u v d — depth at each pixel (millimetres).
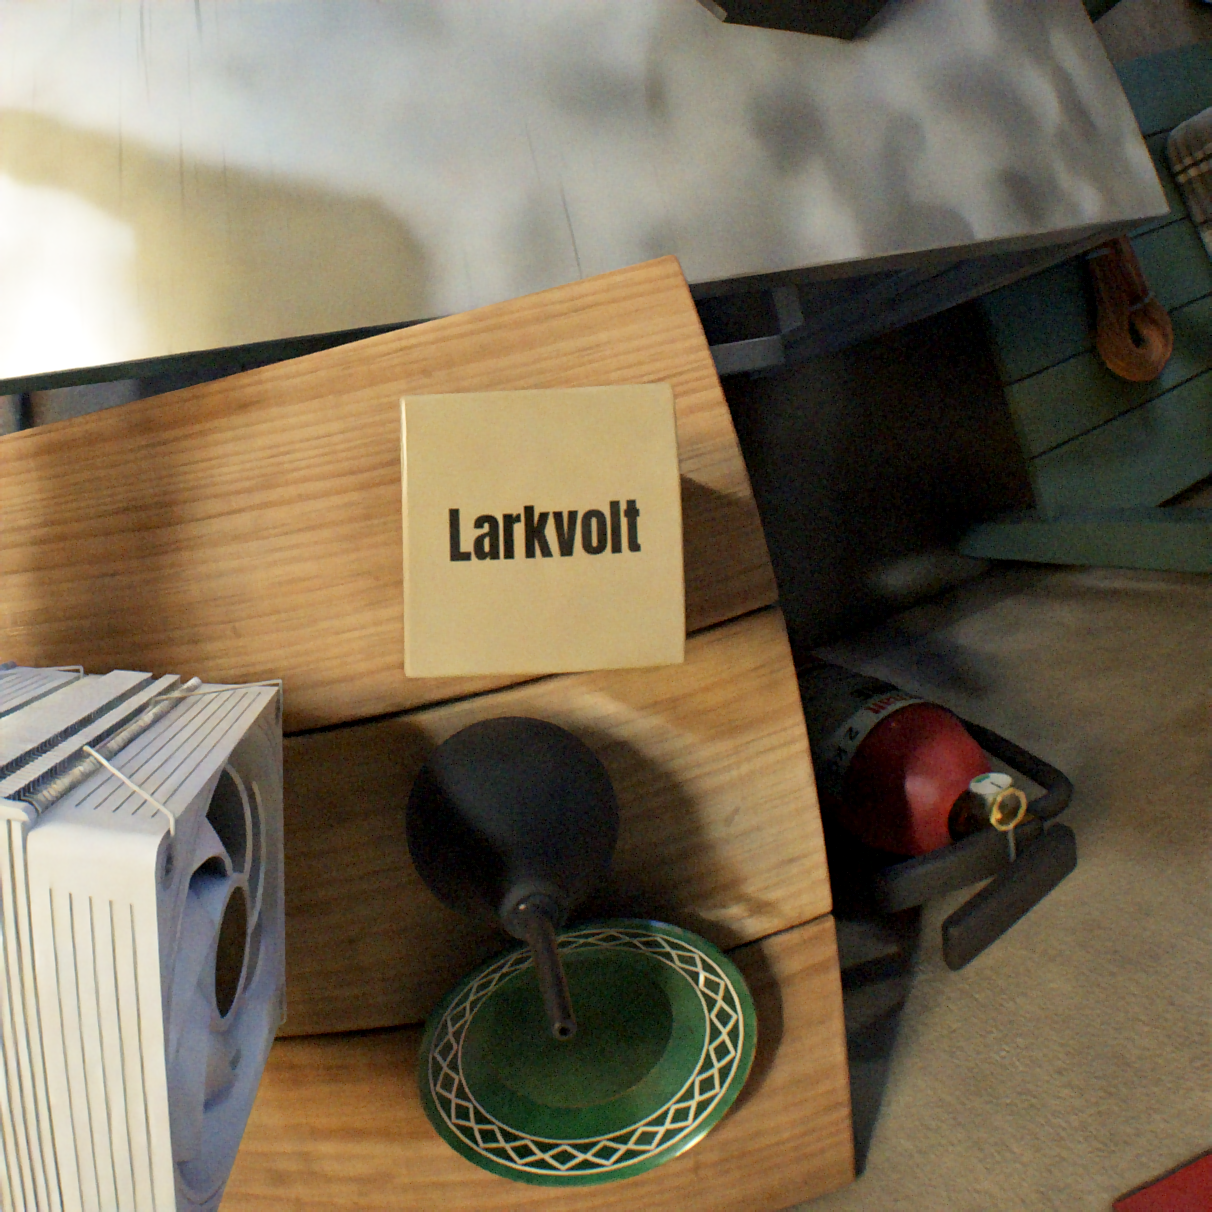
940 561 807
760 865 209
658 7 372
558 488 150
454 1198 194
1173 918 188
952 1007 223
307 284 375
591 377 262
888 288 568
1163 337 591
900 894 257
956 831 283
